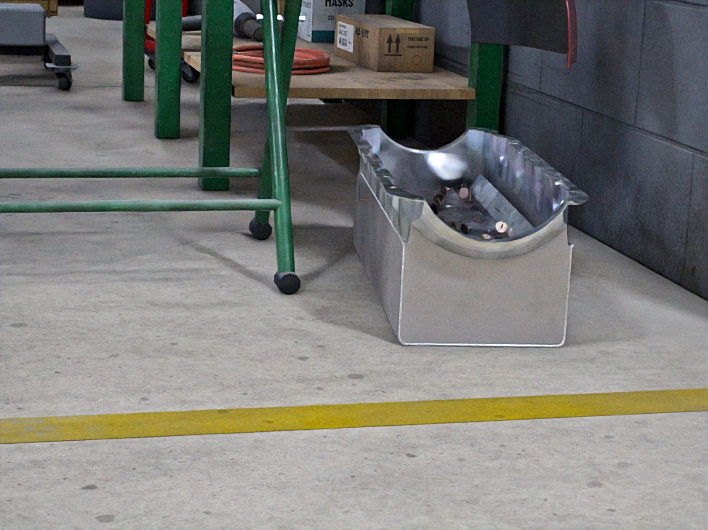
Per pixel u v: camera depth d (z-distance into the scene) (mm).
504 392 1817
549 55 2819
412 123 3614
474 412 1740
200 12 6316
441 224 1934
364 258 2348
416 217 1939
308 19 3752
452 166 2511
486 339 1993
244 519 1423
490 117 3016
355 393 1790
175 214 2693
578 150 2702
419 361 1921
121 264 2332
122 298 2146
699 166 2282
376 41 3199
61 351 1897
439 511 1462
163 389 1773
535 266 1977
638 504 1500
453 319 1982
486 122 3016
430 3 3470
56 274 2257
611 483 1550
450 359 1935
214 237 2534
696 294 2299
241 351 1929
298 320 2077
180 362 1875
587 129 2664
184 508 1442
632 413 1761
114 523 1402
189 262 2363
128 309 2093
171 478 1513
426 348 1977
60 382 1782
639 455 1632
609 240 2587
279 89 2264
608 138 2583
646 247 2455
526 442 1655
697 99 2284
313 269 2354
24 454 1557
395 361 1917
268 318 2080
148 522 1407
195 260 2377
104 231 2542
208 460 1564
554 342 2003
